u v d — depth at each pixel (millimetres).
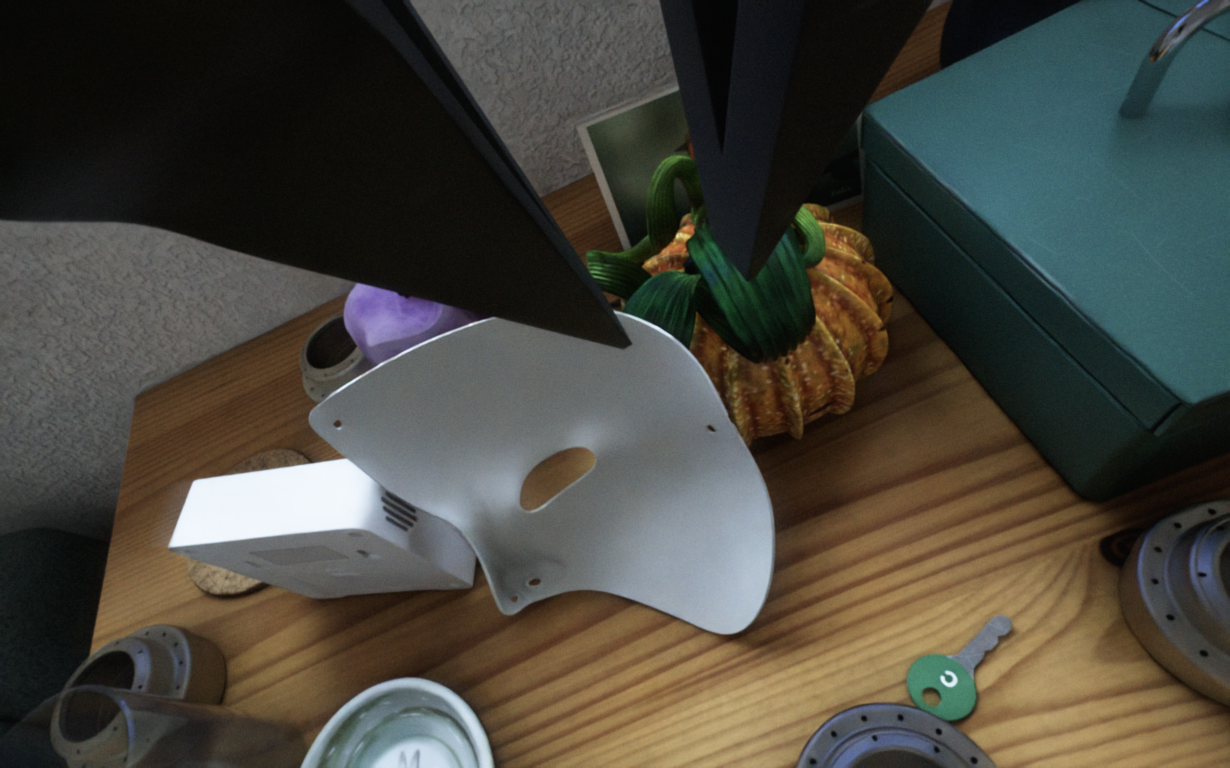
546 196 458
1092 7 270
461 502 269
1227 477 247
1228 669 198
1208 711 215
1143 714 219
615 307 384
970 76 271
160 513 411
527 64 385
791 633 264
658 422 252
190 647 320
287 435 413
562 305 70
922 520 271
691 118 79
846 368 248
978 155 248
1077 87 250
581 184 453
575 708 274
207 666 325
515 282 62
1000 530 260
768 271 218
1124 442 214
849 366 256
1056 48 264
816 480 294
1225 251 200
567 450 343
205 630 353
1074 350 217
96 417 494
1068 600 241
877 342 262
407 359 246
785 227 78
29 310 410
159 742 298
